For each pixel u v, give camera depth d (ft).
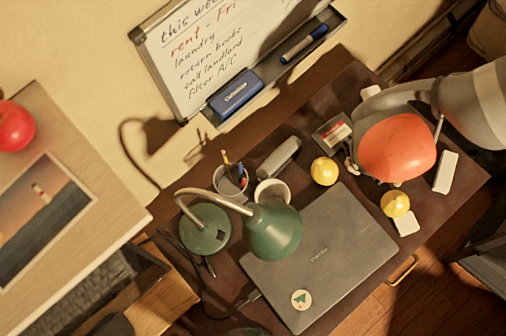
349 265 3.788
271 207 2.813
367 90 4.260
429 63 7.209
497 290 5.770
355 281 3.748
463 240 6.005
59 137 2.112
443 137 4.143
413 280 6.275
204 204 4.031
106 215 1.991
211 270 3.877
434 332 6.069
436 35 6.686
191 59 2.953
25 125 1.983
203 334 3.770
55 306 2.516
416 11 5.695
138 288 3.189
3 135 1.937
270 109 4.665
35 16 1.964
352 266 3.784
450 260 6.029
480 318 6.086
